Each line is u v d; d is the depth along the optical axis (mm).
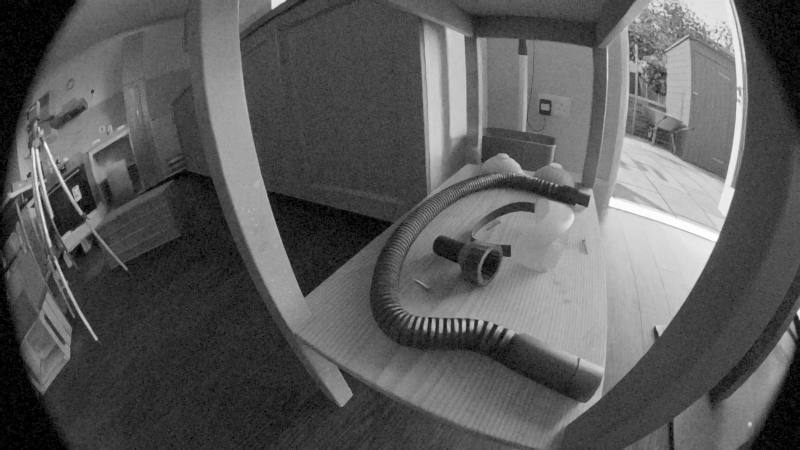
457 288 348
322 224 1054
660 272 630
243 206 207
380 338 286
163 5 1116
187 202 1515
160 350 477
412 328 256
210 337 554
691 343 57
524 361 210
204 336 554
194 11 104
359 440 370
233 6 124
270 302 267
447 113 732
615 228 893
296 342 302
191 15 108
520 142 742
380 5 511
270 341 566
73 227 921
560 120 930
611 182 1000
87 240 1030
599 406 126
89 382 244
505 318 296
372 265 401
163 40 1653
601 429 103
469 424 191
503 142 773
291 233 1009
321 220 1085
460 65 735
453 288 348
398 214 837
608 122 807
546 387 209
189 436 296
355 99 711
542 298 315
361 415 416
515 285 342
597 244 401
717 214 924
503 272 367
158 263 857
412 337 253
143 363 418
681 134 2242
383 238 462
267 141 1050
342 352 269
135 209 843
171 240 1037
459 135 849
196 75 139
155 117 2089
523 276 355
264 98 923
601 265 352
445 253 379
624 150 2192
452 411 204
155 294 680
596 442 104
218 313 634
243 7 1418
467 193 570
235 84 163
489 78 1001
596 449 107
